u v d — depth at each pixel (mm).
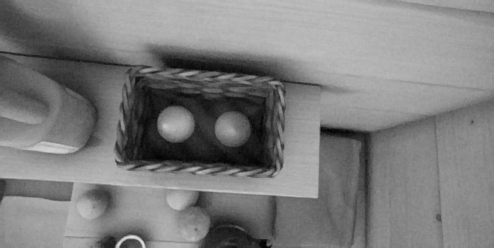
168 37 325
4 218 1490
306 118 435
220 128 360
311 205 731
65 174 383
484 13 247
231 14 270
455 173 526
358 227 809
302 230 718
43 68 405
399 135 699
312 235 717
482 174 474
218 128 363
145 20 291
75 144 363
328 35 296
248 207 785
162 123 343
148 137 398
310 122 435
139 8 270
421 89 439
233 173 329
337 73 404
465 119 515
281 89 351
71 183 1575
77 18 296
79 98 351
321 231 721
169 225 754
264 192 409
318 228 720
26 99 262
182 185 398
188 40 330
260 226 780
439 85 420
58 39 350
